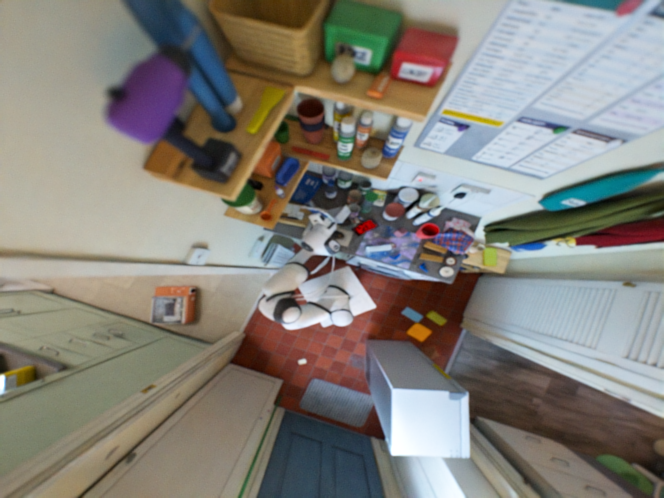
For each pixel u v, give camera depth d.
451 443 1.104
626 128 0.515
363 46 0.434
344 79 0.464
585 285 1.176
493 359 1.954
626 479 1.772
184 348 1.714
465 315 1.955
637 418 1.879
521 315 1.446
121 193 0.430
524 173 0.763
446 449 1.101
